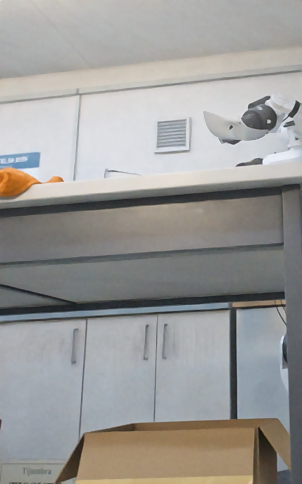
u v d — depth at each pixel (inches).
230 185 40.69
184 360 104.54
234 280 54.57
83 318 109.38
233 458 41.92
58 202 42.82
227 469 41.53
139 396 103.85
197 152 143.04
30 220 43.11
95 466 42.64
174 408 102.41
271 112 67.68
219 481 41.11
